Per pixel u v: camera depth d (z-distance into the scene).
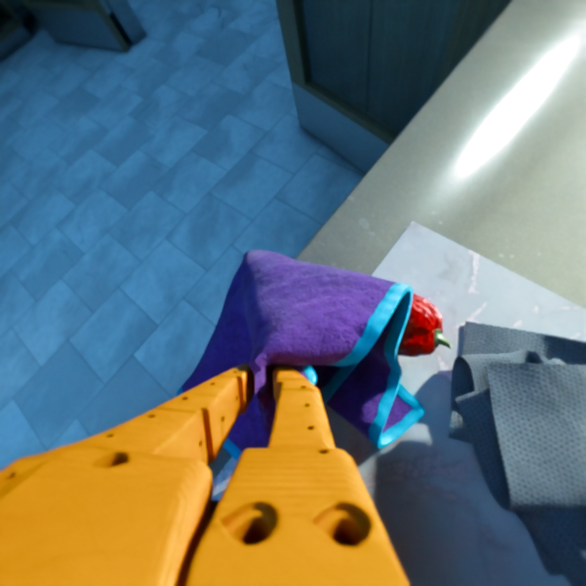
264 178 1.375
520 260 0.170
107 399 1.116
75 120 1.820
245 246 1.256
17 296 1.381
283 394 0.083
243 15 1.922
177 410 0.075
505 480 0.122
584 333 0.151
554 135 0.196
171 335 1.166
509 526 0.129
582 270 0.162
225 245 1.276
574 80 0.210
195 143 1.548
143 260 1.326
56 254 1.435
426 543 0.132
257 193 1.350
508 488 0.112
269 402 0.102
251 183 1.378
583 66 0.213
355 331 0.101
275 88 1.598
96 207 1.504
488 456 0.126
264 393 0.100
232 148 1.485
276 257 0.164
